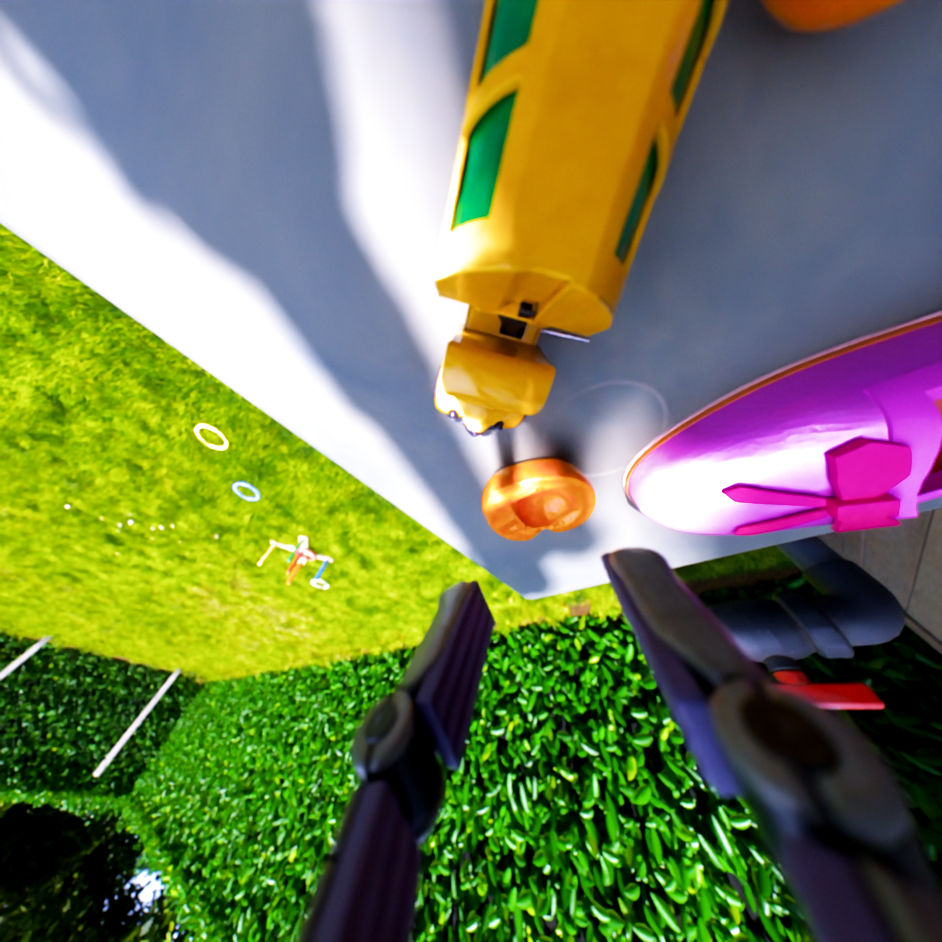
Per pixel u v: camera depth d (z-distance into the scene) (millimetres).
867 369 88
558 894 1271
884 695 1064
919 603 739
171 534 1764
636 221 56
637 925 1048
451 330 110
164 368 965
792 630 343
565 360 113
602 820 1320
